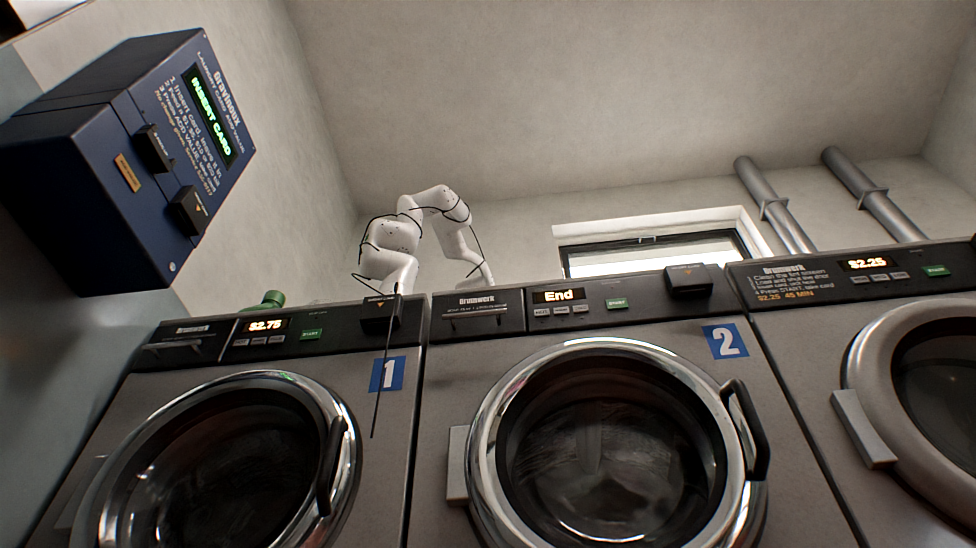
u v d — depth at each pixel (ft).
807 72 8.938
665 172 10.112
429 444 3.348
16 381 3.321
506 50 8.649
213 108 4.579
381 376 3.504
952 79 8.952
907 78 9.020
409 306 4.271
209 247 5.528
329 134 9.431
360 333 4.114
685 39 8.578
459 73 8.871
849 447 2.998
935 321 3.412
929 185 9.196
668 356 3.435
